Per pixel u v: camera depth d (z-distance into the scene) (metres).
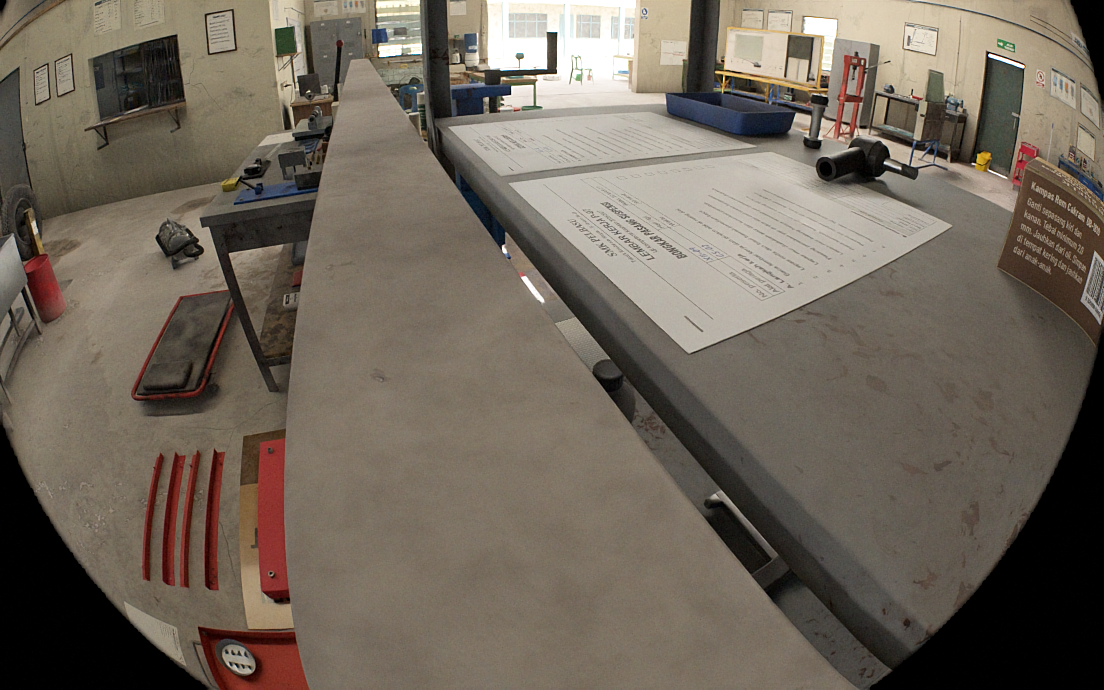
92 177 3.612
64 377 1.411
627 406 0.409
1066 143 3.448
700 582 0.088
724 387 0.142
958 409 0.112
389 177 0.386
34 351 1.471
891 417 0.118
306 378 0.157
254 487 1.217
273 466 1.259
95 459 1.069
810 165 0.400
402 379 0.161
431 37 0.547
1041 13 3.236
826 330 0.167
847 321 0.171
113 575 0.598
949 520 0.073
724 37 10.581
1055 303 0.148
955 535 0.066
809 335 0.165
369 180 0.380
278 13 4.425
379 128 0.587
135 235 3.056
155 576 0.739
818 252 0.231
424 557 0.096
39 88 2.835
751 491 0.116
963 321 0.159
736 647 0.068
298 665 0.665
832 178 0.346
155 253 2.771
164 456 1.234
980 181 4.708
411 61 8.042
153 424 1.363
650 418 0.533
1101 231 0.096
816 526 0.090
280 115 4.411
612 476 0.122
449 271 0.237
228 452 1.338
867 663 0.167
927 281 0.195
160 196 3.979
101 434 1.205
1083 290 0.118
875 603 0.064
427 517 0.108
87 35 3.029
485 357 0.174
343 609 0.078
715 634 0.073
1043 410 0.088
